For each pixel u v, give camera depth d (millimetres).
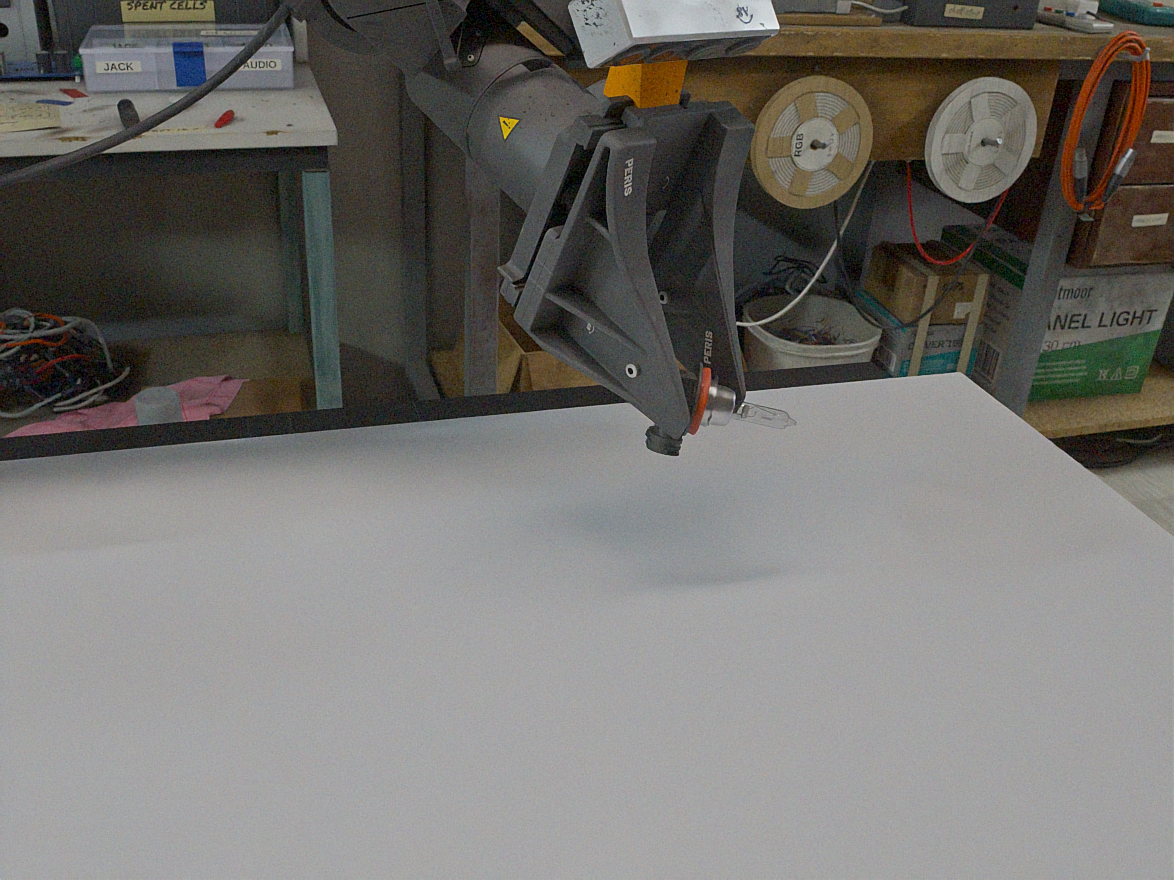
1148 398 2174
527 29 1312
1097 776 416
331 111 1966
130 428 613
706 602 499
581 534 541
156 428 615
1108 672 470
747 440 634
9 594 476
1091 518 580
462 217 2136
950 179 1585
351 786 393
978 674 465
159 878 354
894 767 416
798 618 493
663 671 457
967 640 485
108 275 1989
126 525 526
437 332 2239
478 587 500
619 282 446
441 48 448
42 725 409
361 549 520
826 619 493
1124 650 484
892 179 2379
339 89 1952
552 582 506
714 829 385
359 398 2259
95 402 1830
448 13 447
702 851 377
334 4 433
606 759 412
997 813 398
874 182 2288
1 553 501
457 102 478
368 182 2049
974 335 1917
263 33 588
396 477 578
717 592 506
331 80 1940
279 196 1980
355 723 421
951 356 1926
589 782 402
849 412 672
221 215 1998
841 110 1486
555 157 434
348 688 438
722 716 435
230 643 457
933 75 1533
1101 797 407
